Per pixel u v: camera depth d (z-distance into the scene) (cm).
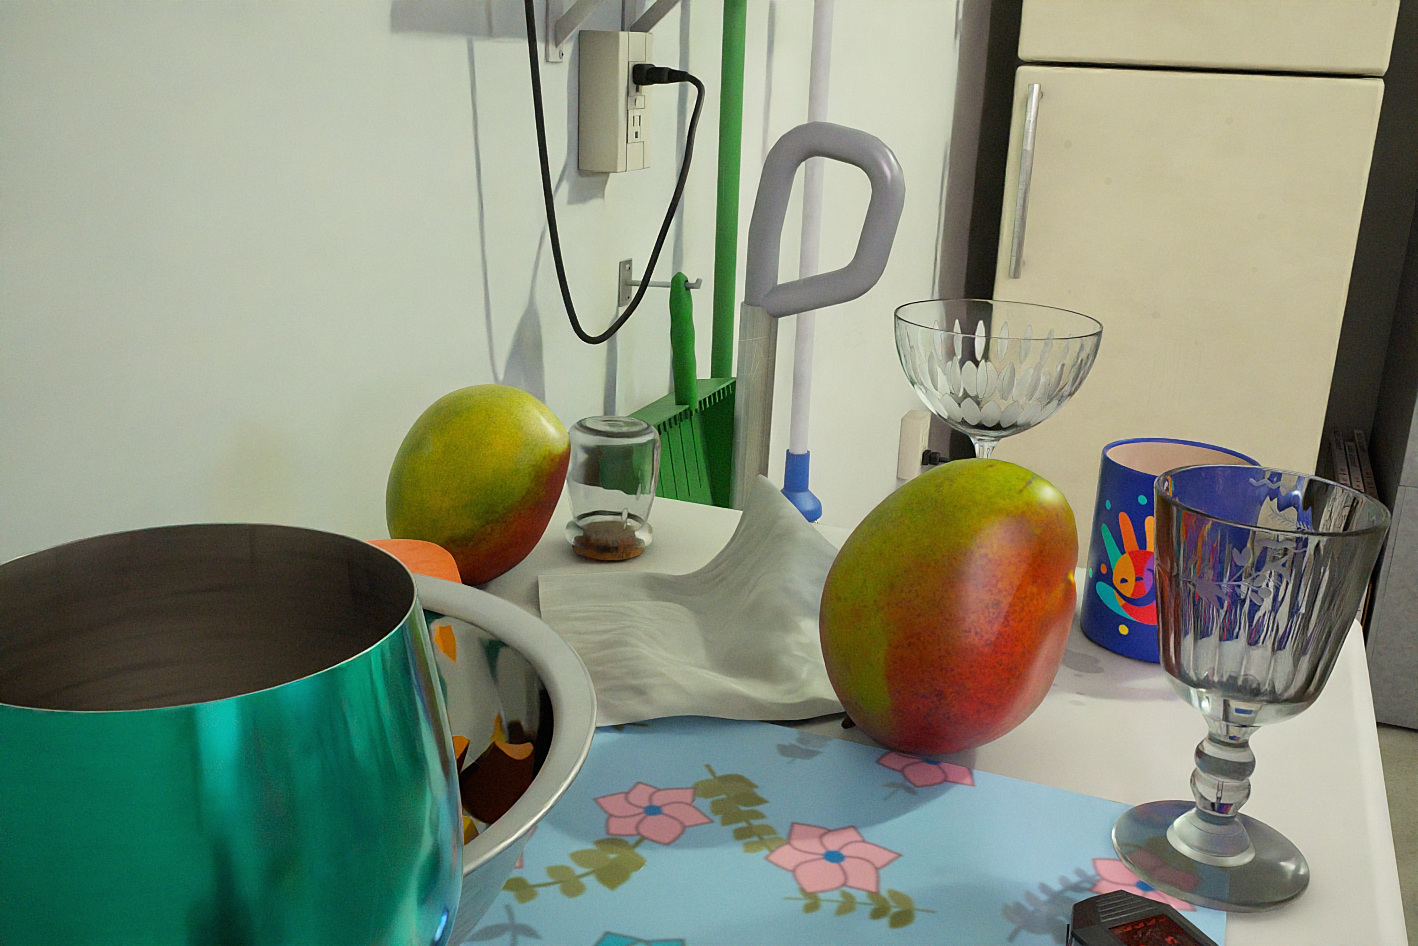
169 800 19.6
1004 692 55.4
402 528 73.3
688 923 47.9
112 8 68.2
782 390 179.9
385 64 89.7
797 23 164.2
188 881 19.8
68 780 19.3
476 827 48.5
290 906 20.6
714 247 149.6
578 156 116.6
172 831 19.6
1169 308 241.6
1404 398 246.2
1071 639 73.1
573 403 122.9
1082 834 54.3
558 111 112.4
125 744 19.3
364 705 21.4
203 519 79.9
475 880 38.7
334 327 88.8
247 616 27.8
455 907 24.5
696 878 50.5
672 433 136.1
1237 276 235.9
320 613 27.6
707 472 143.9
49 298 67.2
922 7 219.0
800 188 174.5
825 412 200.8
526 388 114.3
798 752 59.8
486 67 101.2
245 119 78.2
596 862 51.2
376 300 92.6
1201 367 242.2
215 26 75.0
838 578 58.4
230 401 80.6
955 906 49.4
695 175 141.6
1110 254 242.9
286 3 80.0
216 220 77.3
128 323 72.3
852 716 59.0
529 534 74.3
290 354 85.0
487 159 103.2
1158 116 233.8
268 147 80.4
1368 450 292.1
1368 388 294.0
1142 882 51.3
